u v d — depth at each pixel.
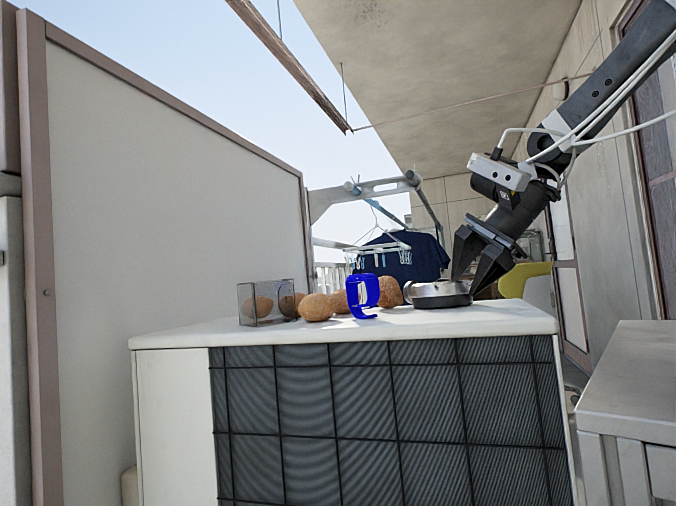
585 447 0.280
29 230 0.568
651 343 0.466
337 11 2.130
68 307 0.613
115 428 0.669
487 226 0.602
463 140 4.489
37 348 0.555
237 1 1.366
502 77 3.057
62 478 0.568
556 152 0.546
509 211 0.594
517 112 3.799
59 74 0.641
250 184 1.208
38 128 0.589
